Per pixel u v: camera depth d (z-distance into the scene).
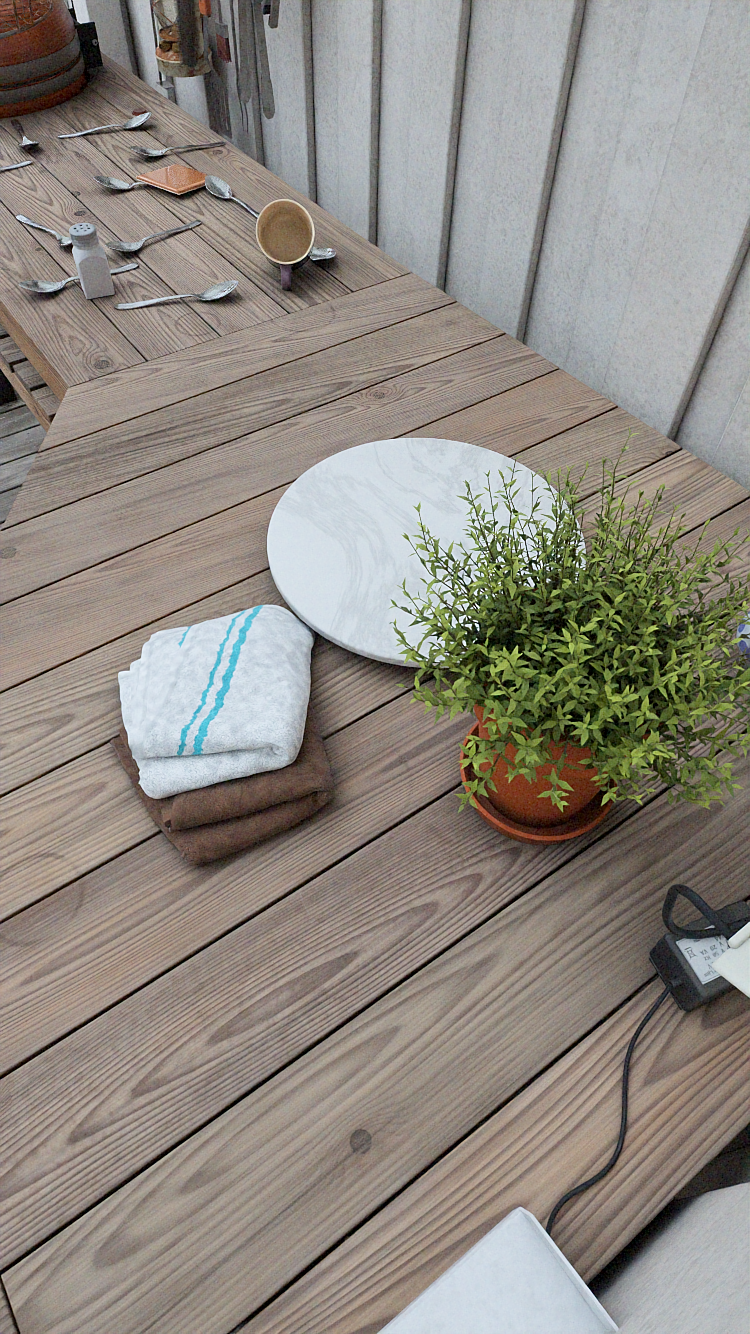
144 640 0.853
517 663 0.560
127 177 1.532
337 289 1.298
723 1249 0.431
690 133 0.919
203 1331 0.514
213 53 1.920
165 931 0.667
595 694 0.528
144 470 1.019
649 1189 0.565
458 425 1.089
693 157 0.928
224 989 0.641
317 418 1.091
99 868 0.700
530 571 0.595
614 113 1.130
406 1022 0.628
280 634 0.801
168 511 0.974
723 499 1.009
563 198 1.268
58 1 1.704
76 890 0.687
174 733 0.703
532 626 0.581
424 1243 0.544
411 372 1.162
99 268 1.234
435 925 0.675
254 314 1.247
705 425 1.106
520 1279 0.486
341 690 0.819
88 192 1.490
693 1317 0.377
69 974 0.645
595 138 1.173
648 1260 0.527
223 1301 0.523
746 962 0.477
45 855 0.705
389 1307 0.523
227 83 1.887
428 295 1.293
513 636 0.580
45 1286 0.526
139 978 0.644
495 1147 0.579
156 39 1.917
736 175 0.897
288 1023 0.626
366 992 0.641
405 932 0.671
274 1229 0.547
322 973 0.650
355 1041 0.619
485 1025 0.628
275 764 0.714
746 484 1.068
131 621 0.868
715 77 0.869
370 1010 0.633
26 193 1.482
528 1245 0.497
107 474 1.013
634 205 1.144
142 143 1.628
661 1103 0.598
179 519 0.966
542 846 0.720
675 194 0.967
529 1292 0.480
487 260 1.438
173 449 1.045
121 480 1.007
